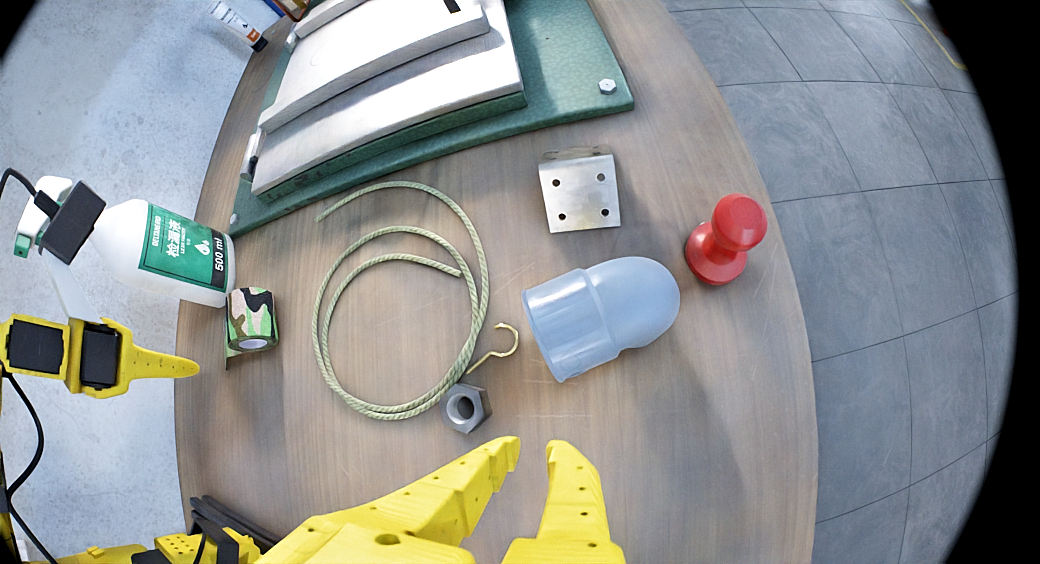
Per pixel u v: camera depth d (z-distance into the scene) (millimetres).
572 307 140
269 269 356
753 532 157
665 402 201
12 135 159
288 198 353
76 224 107
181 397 388
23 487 143
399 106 280
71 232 105
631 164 242
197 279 323
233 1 509
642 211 232
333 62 346
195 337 396
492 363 247
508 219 266
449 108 266
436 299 273
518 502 218
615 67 250
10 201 174
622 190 240
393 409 260
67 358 116
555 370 144
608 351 141
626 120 250
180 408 386
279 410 309
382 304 290
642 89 250
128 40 305
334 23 381
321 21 385
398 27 319
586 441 213
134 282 259
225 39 510
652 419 202
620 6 277
